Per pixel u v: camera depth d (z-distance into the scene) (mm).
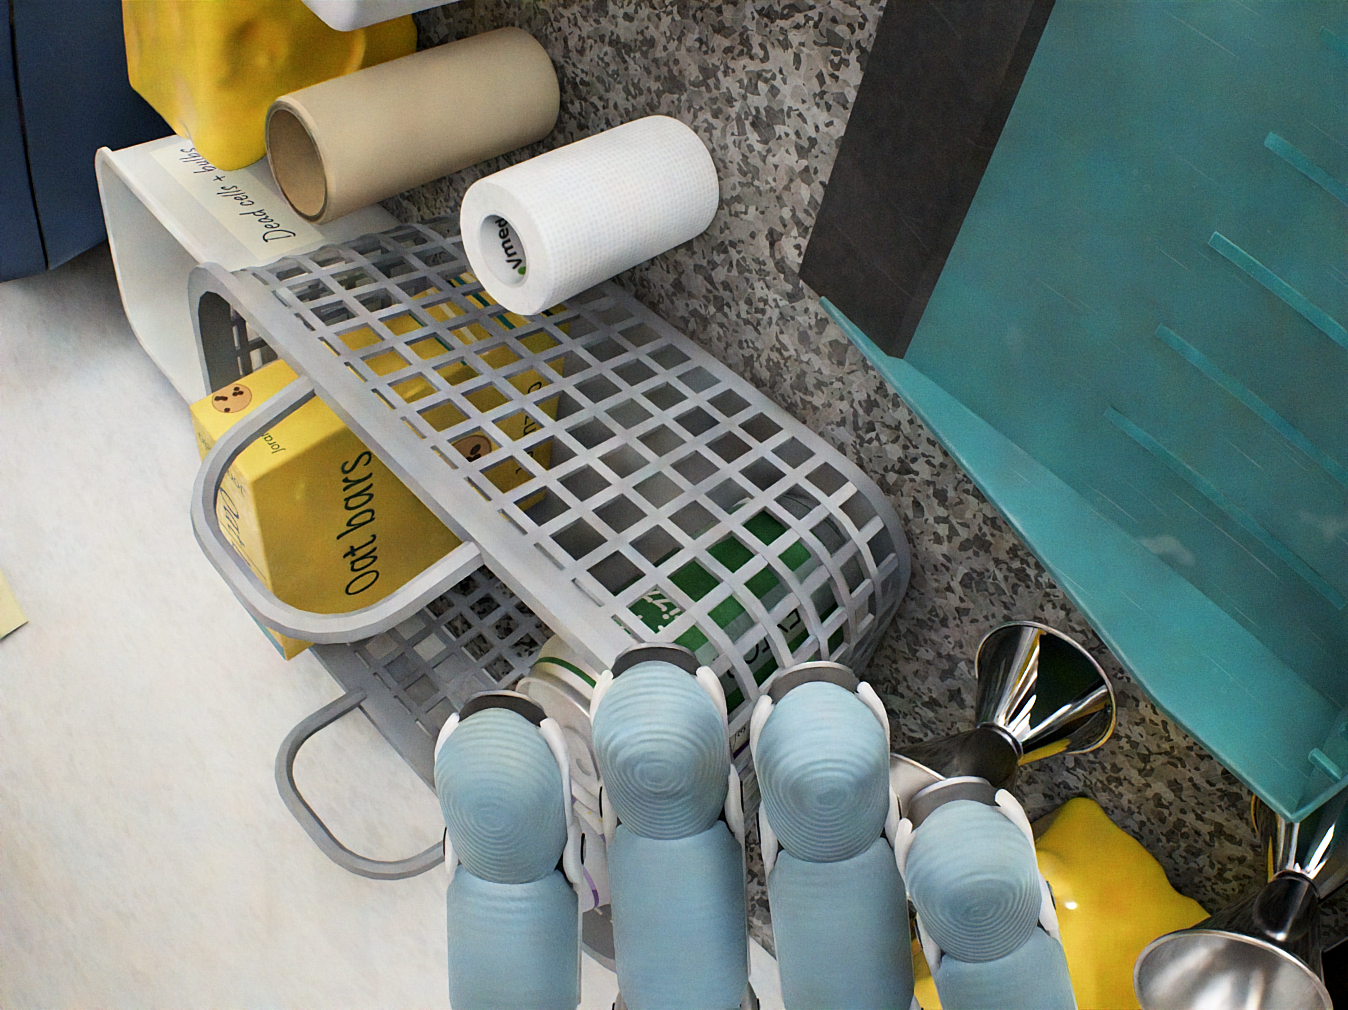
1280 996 246
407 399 380
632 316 387
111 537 534
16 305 630
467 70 345
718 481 332
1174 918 325
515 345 358
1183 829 325
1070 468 291
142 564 528
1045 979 92
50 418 577
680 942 112
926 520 348
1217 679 258
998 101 249
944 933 89
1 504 530
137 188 465
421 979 424
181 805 450
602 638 273
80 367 607
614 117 360
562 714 321
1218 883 323
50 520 532
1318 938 230
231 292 339
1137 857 336
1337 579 243
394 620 278
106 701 473
